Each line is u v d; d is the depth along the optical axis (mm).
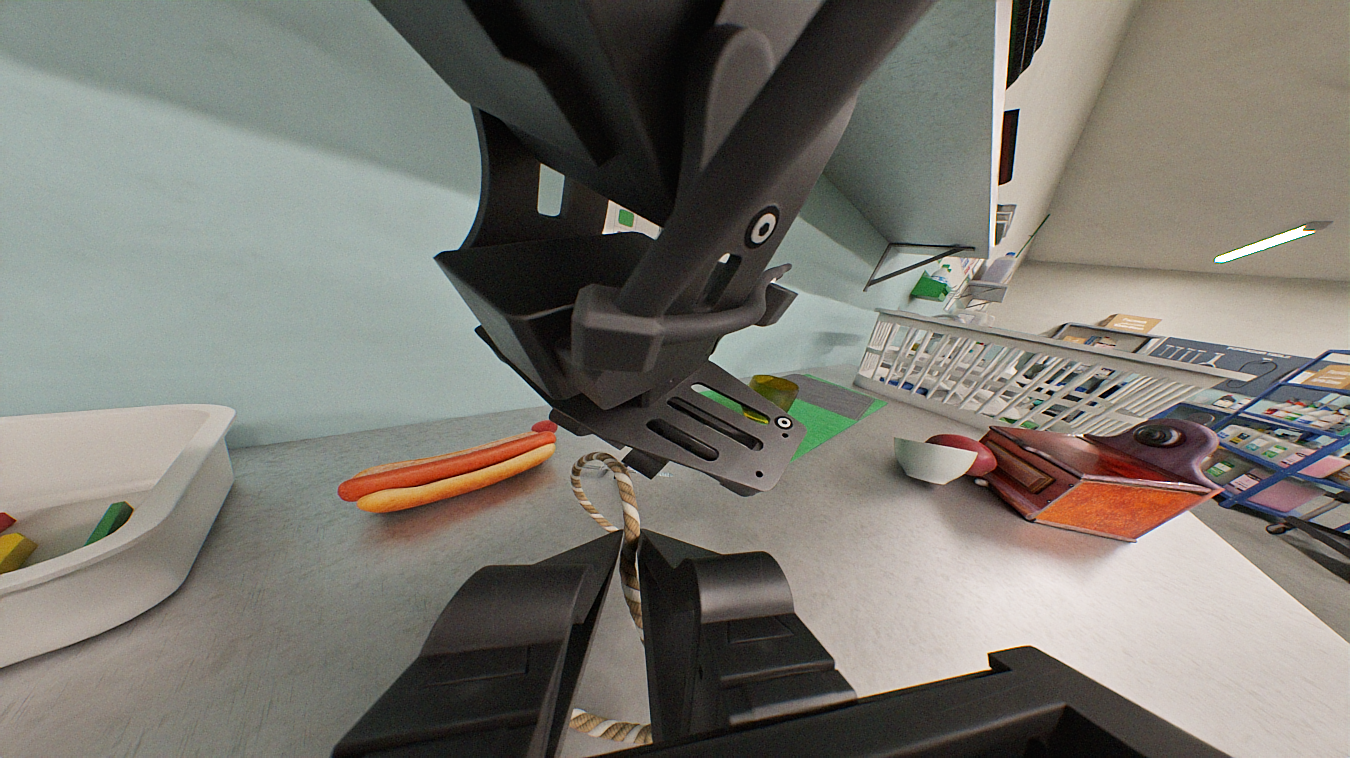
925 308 1699
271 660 125
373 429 284
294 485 204
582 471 276
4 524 147
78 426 159
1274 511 2257
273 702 115
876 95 303
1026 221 2458
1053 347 551
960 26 219
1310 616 283
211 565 152
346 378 252
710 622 52
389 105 193
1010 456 381
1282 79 1336
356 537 180
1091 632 218
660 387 107
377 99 189
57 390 173
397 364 269
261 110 167
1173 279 3879
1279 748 169
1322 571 1728
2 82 128
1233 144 1737
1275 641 245
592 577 62
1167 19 1202
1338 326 3252
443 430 293
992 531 312
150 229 165
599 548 88
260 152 174
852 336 1099
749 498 286
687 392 123
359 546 175
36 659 114
